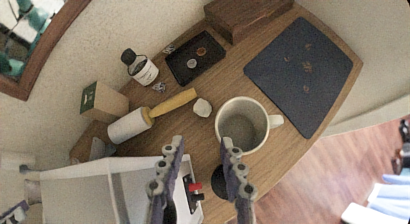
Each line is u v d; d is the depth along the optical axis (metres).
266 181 0.233
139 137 0.324
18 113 0.168
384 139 0.658
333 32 0.264
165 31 0.343
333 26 0.260
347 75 0.225
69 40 0.191
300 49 0.275
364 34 0.178
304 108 0.242
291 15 0.310
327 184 0.806
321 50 0.259
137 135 0.327
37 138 0.252
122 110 0.326
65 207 0.086
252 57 0.305
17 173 0.223
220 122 0.223
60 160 0.385
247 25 0.283
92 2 0.174
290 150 0.235
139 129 0.286
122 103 0.331
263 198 0.938
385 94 0.180
